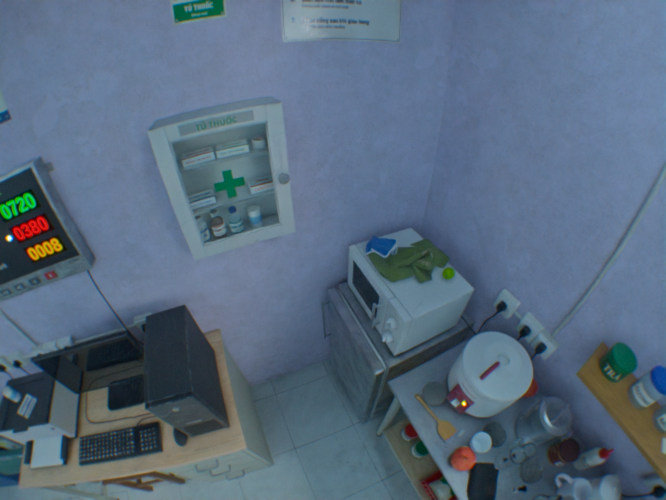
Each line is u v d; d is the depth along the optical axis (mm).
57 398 752
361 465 1380
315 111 858
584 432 686
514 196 862
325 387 1785
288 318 1467
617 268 556
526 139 743
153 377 719
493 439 754
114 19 439
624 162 471
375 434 1527
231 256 1074
